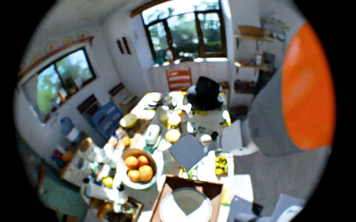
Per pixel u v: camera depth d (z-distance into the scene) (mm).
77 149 794
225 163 377
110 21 1035
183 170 415
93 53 1198
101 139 1557
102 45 1326
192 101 666
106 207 224
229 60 1284
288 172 484
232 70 1228
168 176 380
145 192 346
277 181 509
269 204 358
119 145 603
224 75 1494
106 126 1694
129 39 1276
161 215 232
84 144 398
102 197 243
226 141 157
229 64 1336
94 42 1133
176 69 1708
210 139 484
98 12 668
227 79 1520
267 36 647
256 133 90
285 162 610
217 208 232
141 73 1705
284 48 658
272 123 64
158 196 311
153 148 550
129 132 690
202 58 1605
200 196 279
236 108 1440
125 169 427
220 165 370
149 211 268
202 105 642
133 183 354
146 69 1749
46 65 448
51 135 597
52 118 640
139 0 755
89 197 282
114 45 1398
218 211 215
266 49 877
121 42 1337
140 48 1491
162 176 407
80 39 813
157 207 279
